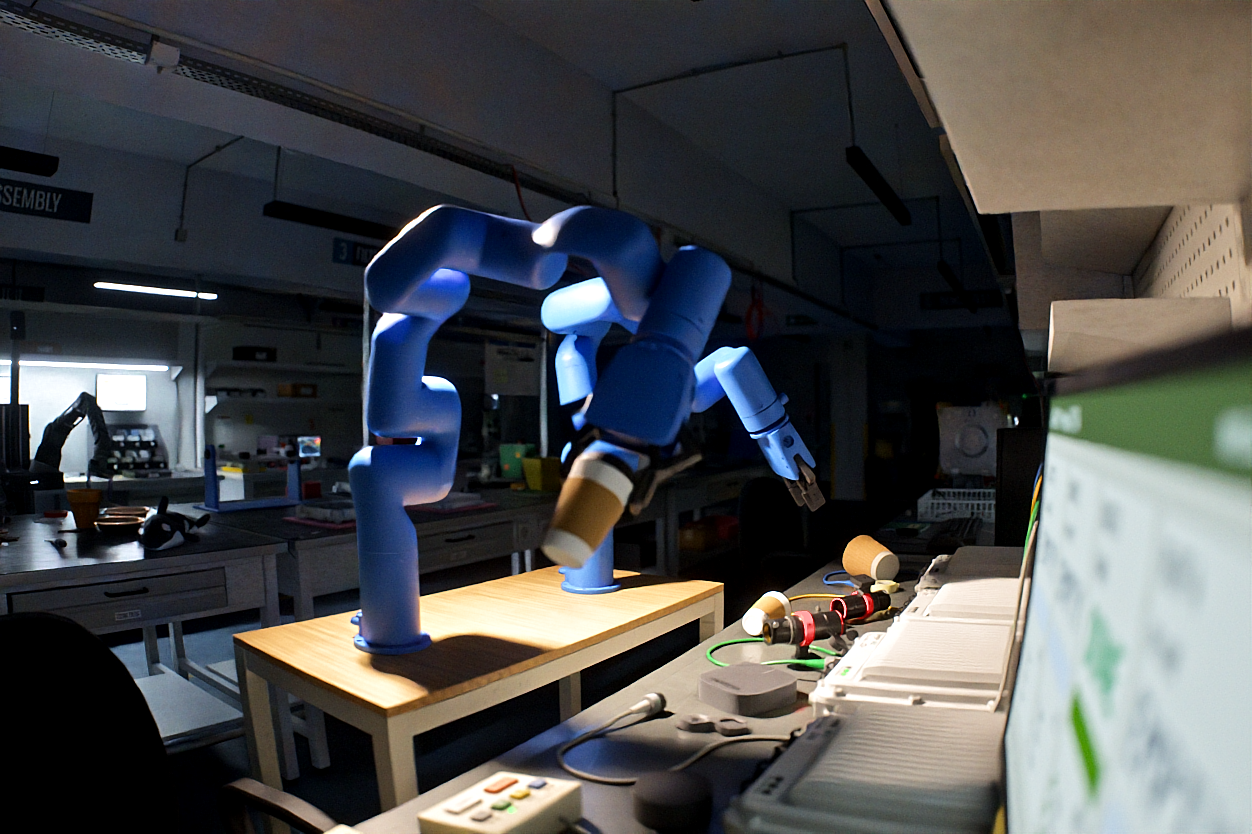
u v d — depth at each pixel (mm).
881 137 4932
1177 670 169
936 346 12655
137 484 4060
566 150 3849
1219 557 151
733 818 591
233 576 2091
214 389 5162
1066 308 831
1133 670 216
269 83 2215
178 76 2004
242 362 5325
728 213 5656
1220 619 144
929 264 9354
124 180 4473
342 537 2438
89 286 7007
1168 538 199
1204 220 809
